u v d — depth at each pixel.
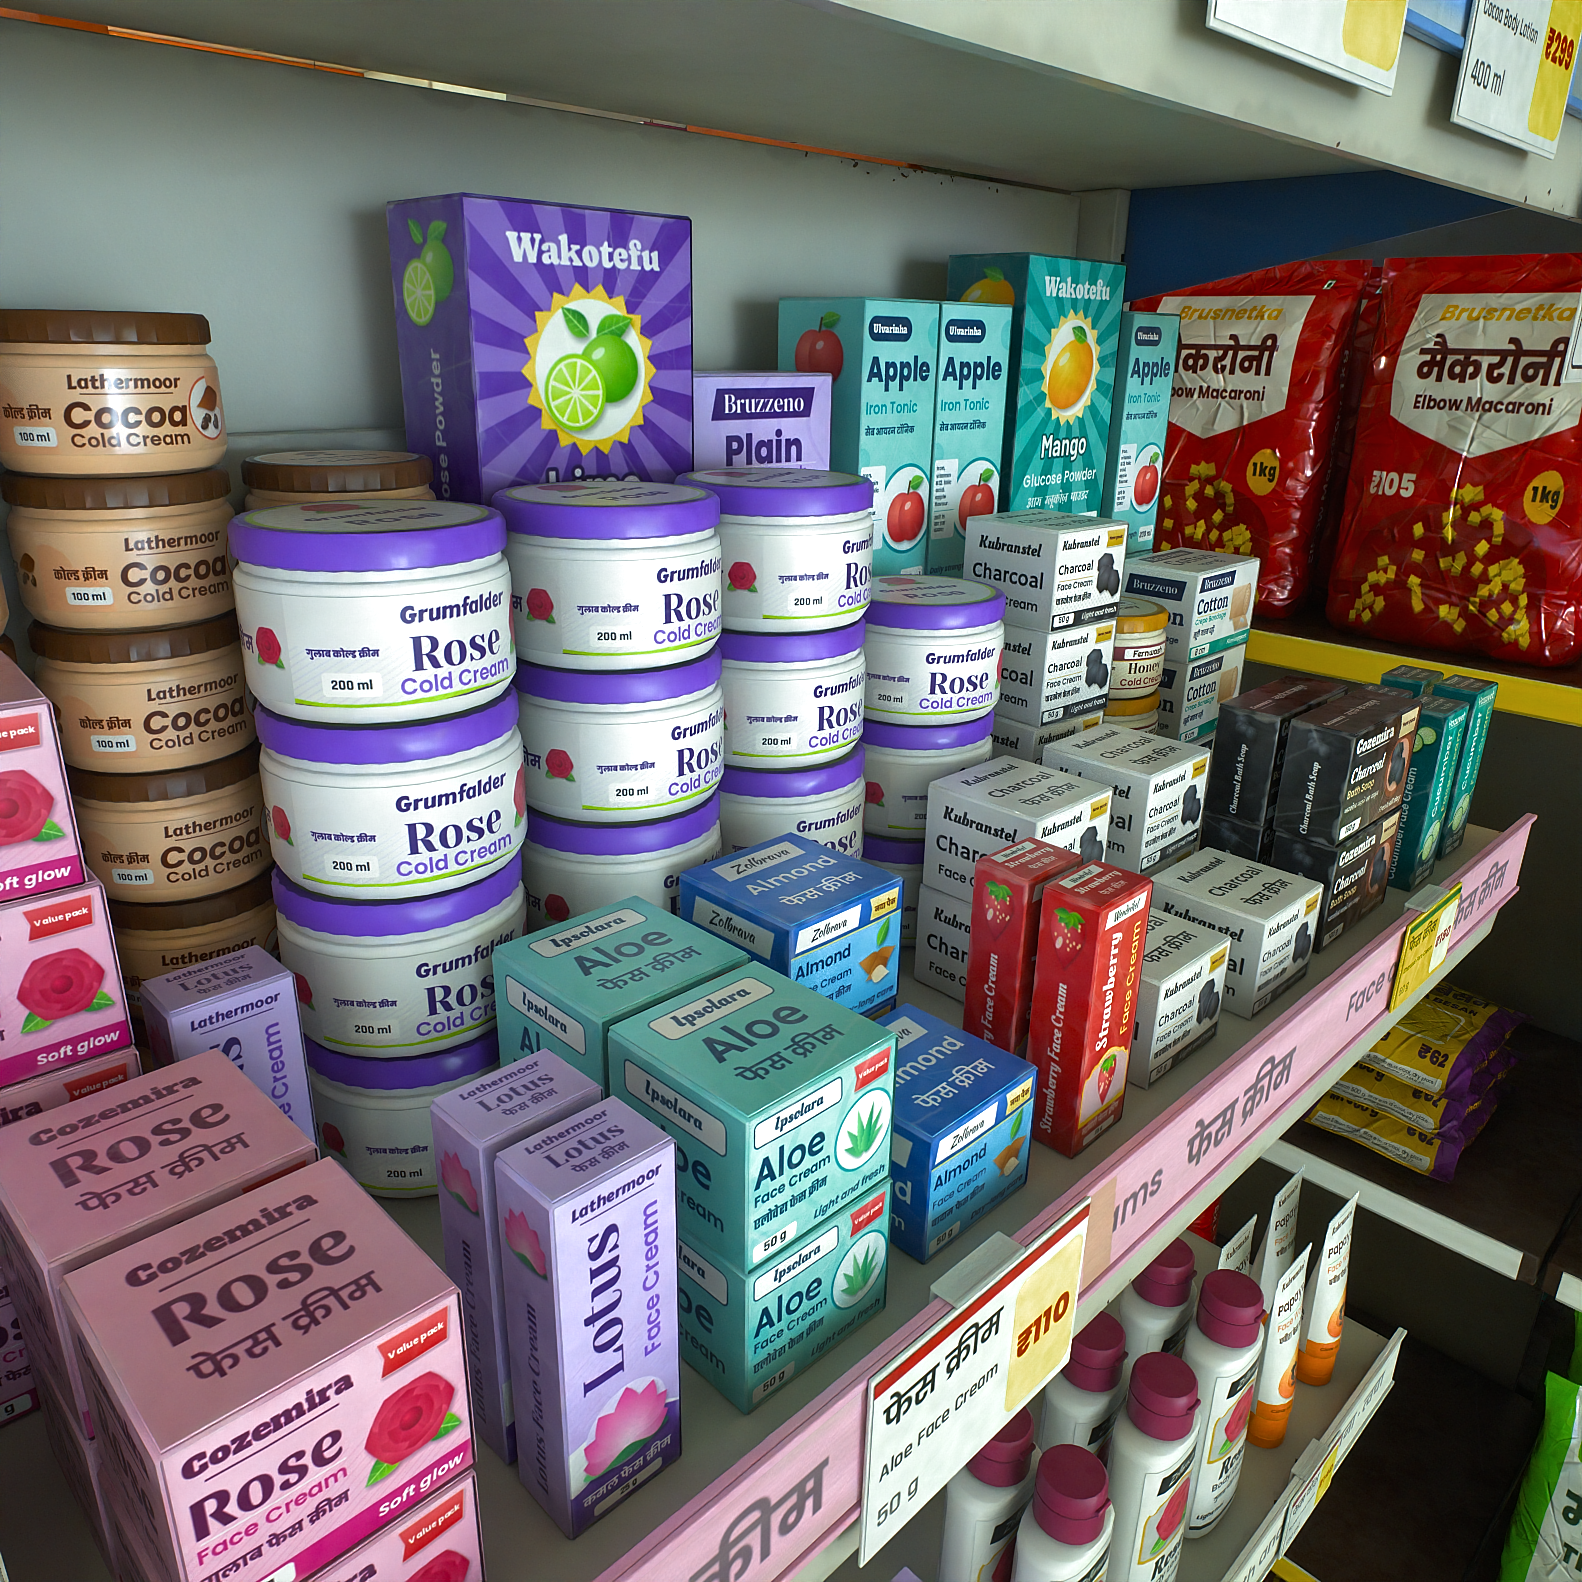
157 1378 0.234
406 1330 0.251
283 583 0.357
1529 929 1.337
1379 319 0.973
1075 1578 0.608
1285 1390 0.820
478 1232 0.309
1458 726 0.681
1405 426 0.954
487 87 0.539
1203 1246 1.026
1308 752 0.603
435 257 0.460
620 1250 0.297
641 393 0.518
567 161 0.575
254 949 0.388
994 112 0.576
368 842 0.381
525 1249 0.291
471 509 0.403
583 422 0.501
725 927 0.444
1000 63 0.474
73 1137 0.303
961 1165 0.410
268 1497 0.237
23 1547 0.310
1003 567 0.631
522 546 0.427
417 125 0.521
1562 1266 0.997
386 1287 0.257
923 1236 0.406
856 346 0.606
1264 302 1.032
